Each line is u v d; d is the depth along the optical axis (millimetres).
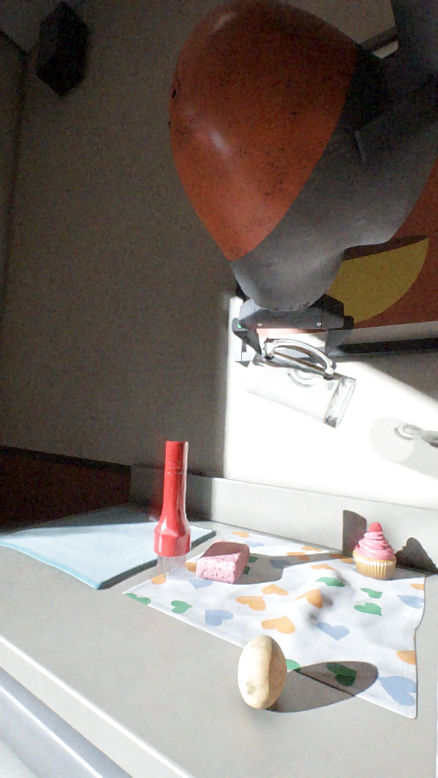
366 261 693
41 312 1341
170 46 1078
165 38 1094
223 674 331
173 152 213
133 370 1040
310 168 191
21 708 456
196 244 951
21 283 1443
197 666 341
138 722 276
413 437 633
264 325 424
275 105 176
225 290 886
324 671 339
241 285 326
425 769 246
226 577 507
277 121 179
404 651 373
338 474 698
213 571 513
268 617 429
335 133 184
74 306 1228
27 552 587
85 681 316
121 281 1105
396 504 627
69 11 1271
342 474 694
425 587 525
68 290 1257
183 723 276
